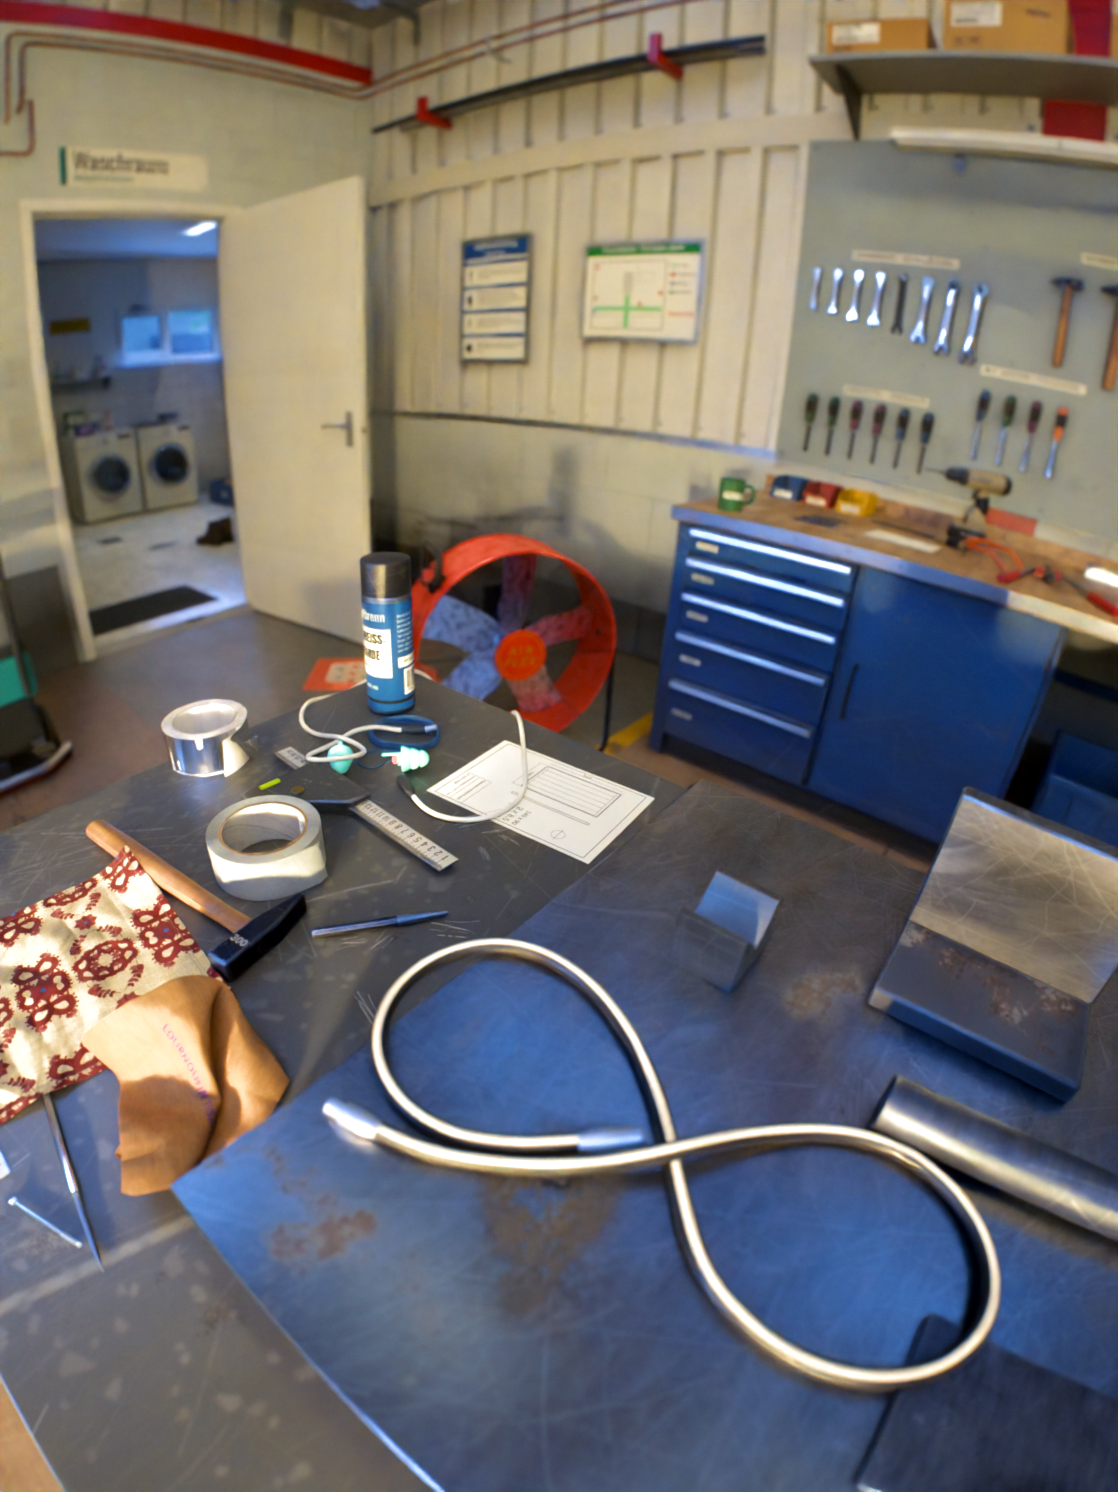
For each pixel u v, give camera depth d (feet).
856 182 5.881
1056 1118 1.089
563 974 1.447
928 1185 1.008
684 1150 1.041
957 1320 0.795
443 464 11.711
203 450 23.265
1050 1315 0.769
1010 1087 1.166
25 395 7.823
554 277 8.926
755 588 6.476
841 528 6.280
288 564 11.004
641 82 6.843
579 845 2.302
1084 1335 0.726
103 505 19.652
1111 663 6.227
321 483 9.781
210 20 6.936
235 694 9.111
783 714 6.798
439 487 11.982
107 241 15.273
